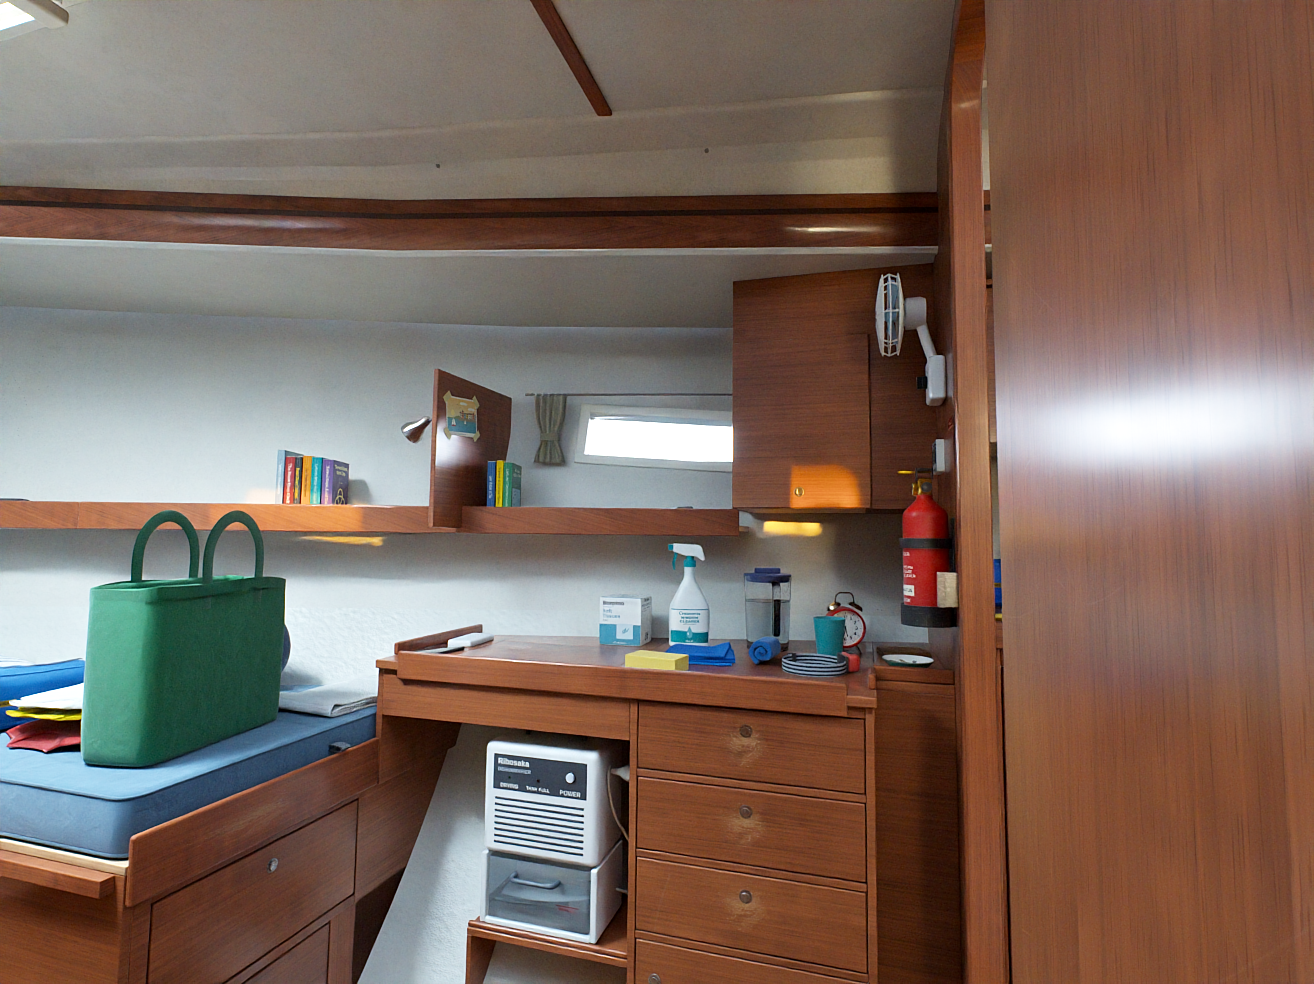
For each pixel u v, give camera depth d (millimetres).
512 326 2270
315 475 1893
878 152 1539
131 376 2148
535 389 2188
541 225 1604
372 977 1501
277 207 1632
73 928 1052
